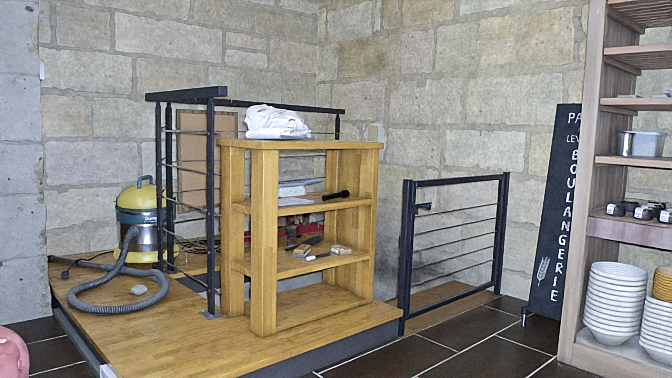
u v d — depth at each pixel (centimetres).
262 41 363.0
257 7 356.7
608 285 187.0
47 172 274.5
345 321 202.6
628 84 216.5
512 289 281.0
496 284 282.0
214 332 186.9
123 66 296.2
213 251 199.7
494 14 279.4
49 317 226.2
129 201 255.9
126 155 304.5
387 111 346.4
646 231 172.3
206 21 330.6
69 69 275.4
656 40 217.2
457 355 203.8
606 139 203.5
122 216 258.1
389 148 347.0
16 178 212.5
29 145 214.9
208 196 198.6
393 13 336.1
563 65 251.4
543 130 262.2
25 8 207.2
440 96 311.3
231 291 200.8
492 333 227.3
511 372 189.7
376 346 210.5
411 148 331.6
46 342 200.2
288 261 202.3
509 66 274.0
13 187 212.3
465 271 304.9
